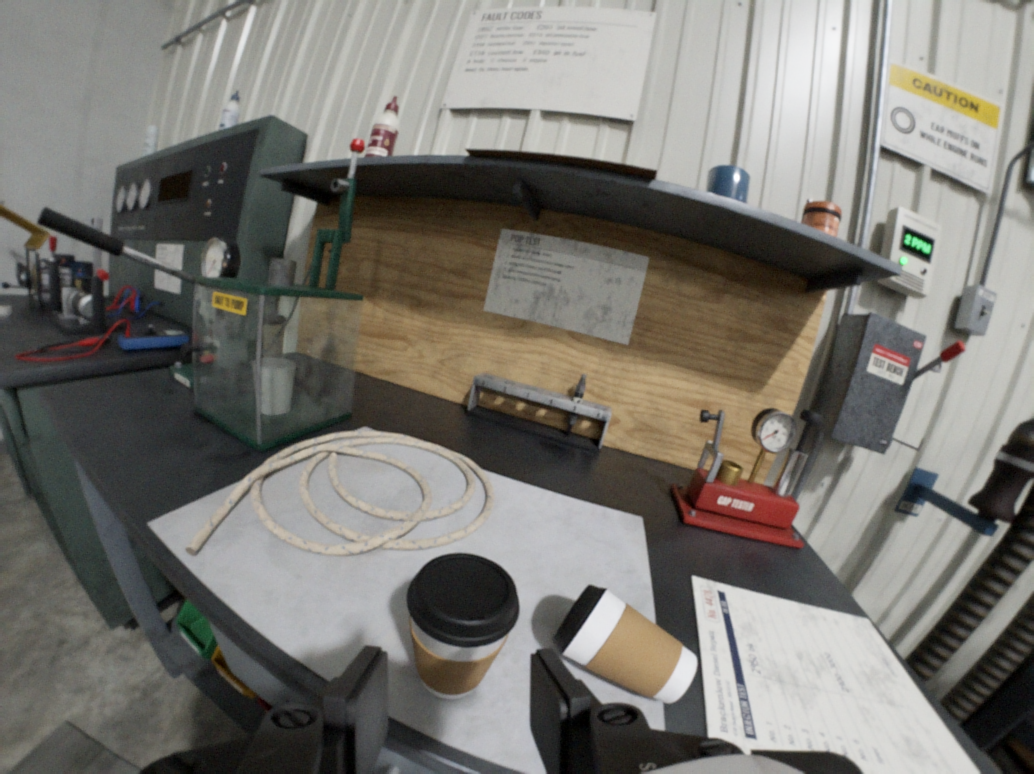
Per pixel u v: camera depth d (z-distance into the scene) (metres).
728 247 0.587
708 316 0.653
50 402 0.294
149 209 0.913
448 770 0.136
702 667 0.225
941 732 0.132
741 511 0.479
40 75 0.608
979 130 0.375
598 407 0.729
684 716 0.181
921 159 0.443
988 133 0.369
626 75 0.598
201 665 0.514
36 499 0.688
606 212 0.615
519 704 0.182
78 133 0.825
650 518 0.482
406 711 0.160
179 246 0.877
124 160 1.067
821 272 0.505
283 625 0.189
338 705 0.050
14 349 0.379
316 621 0.204
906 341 0.467
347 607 0.227
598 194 0.531
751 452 0.678
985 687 0.370
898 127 0.444
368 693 0.062
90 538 0.481
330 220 0.836
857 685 0.188
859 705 0.169
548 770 0.058
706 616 0.287
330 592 0.235
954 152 0.410
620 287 0.690
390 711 0.157
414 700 0.169
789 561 0.400
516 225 0.718
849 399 0.526
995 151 0.373
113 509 0.222
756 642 0.251
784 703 0.182
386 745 0.147
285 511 0.309
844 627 0.263
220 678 0.509
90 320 0.613
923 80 0.393
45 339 0.473
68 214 0.915
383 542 0.297
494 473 0.530
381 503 0.378
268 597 0.206
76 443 0.254
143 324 0.822
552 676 0.073
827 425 0.572
